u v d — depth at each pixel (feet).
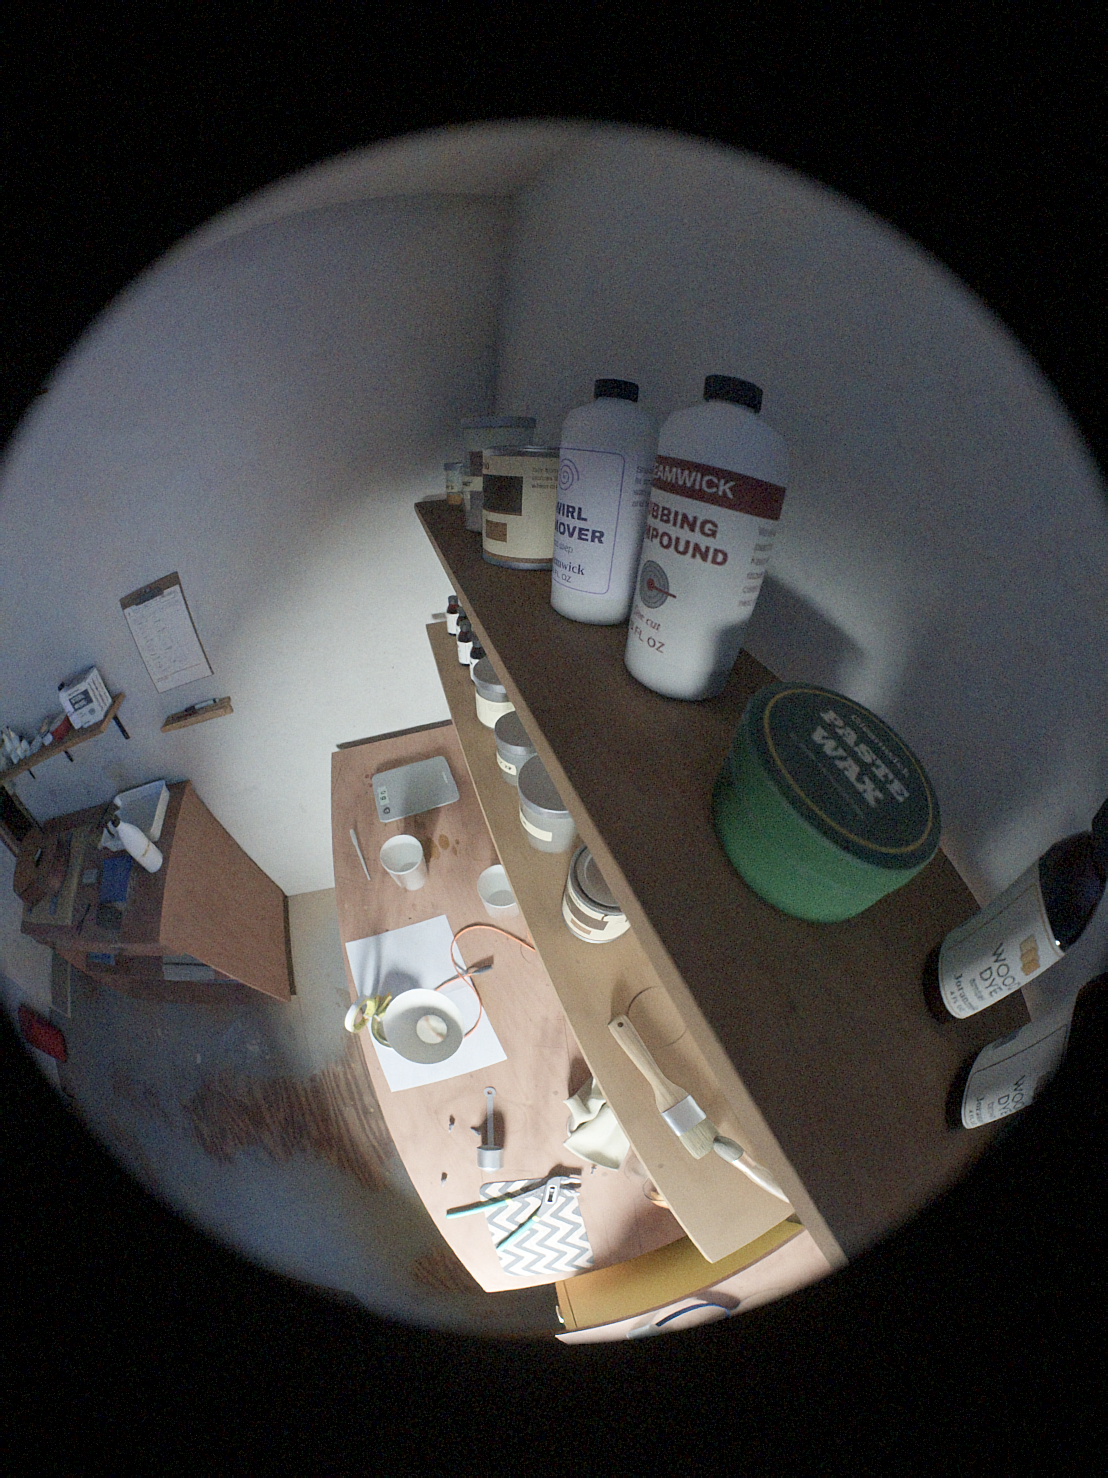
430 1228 1.462
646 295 0.677
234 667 2.674
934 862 0.428
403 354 1.681
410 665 3.479
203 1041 2.691
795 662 0.803
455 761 3.562
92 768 2.197
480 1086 1.593
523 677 0.747
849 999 0.296
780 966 0.349
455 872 2.726
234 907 3.277
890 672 0.563
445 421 2.180
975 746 0.391
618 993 1.145
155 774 2.771
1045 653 0.210
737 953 0.368
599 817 0.515
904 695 0.540
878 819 0.327
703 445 0.426
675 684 0.696
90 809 2.316
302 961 4.255
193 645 2.321
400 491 2.429
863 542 0.537
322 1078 3.001
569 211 0.564
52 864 1.301
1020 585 0.232
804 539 0.674
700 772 0.585
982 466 0.209
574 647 0.844
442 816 3.095
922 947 0.319
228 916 3.069
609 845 0.482
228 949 2.784
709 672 0.670
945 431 0.245
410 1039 1.391
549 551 1.177
